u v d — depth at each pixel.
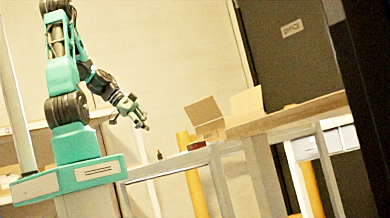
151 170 3.016
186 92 5.708
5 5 5.187
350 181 5.231
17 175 4.626
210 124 2.894
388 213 1.246
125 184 3.331
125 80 5.496
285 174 5.781
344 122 4.016
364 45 1.211
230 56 5.944
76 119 2.623
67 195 2.564
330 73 5.217
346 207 5.305
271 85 5.743
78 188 2.516
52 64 2.701
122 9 5.587
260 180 1.718
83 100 2.677
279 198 1.725
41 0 2.828
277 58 5.637
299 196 4.440
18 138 2.723
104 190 2.608
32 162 2.725
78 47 2.880
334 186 2.863
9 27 5.172
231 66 5.932
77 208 2.556
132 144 5.431
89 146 2.617
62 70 2.677
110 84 2.927
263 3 5.663
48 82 2.676
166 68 5.667
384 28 1.173
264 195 1.715
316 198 5.234
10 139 5.009
